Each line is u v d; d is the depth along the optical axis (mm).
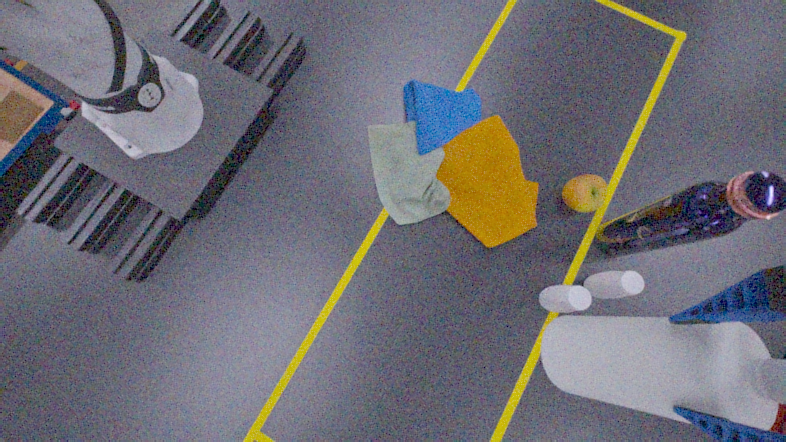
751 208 379
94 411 577
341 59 724
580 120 691
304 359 594
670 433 566
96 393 583
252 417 574
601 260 629
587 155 674
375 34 737
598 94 704
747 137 682
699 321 270
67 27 408
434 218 648
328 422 572
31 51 395
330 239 640
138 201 657
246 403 579
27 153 1562
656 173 666
